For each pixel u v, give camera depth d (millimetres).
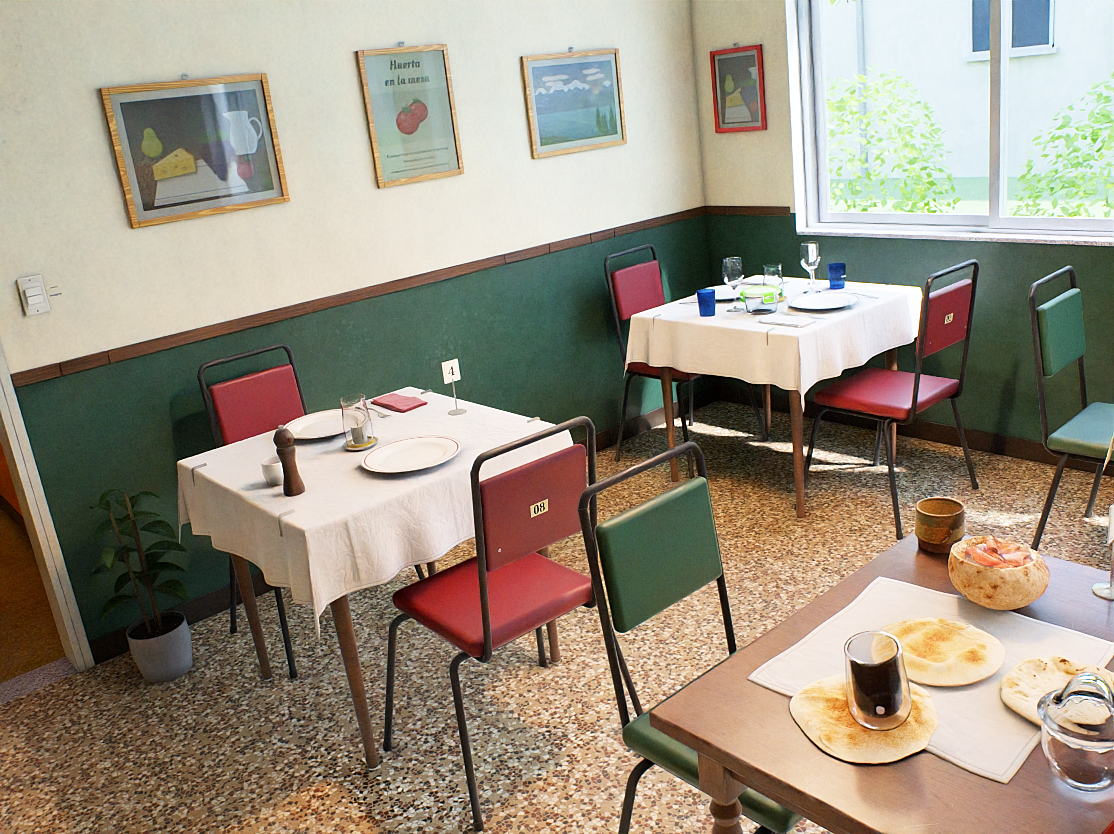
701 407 5152
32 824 2524
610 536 1850
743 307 3919
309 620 3424
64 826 2504
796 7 4320
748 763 1329
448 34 3816
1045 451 3944
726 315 3822
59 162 2985
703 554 2017
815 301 3840
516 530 2217
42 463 3086
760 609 3148
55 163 2978
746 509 3884
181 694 3054
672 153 4730
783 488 4036
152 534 3354
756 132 4579
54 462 3109
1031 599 1558
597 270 4526
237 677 3115
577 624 3192
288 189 3486
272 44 3365
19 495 3146
